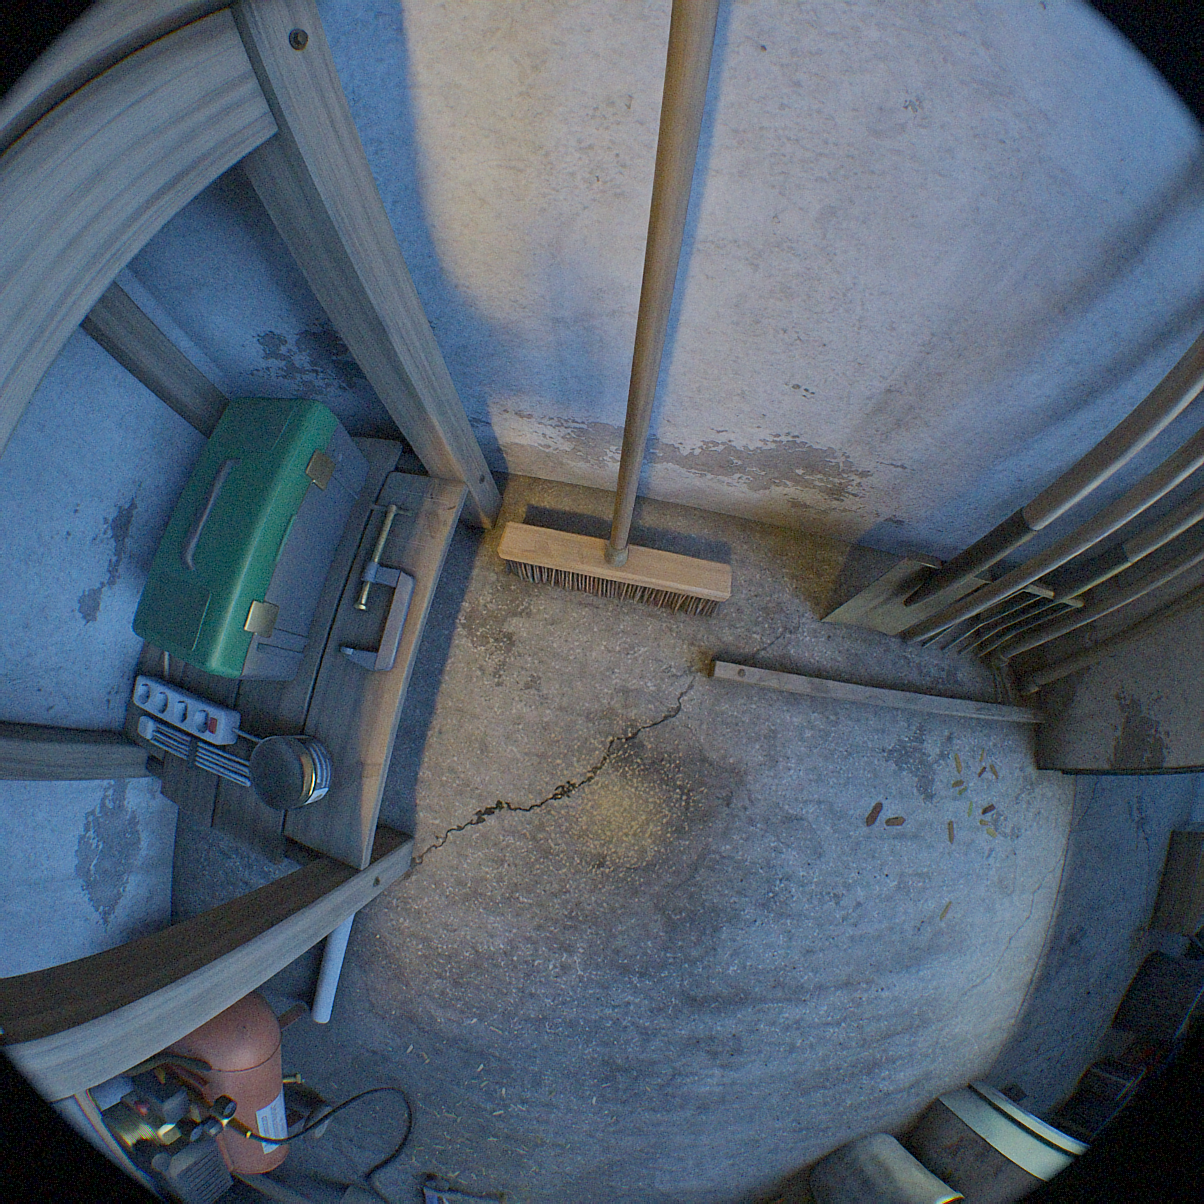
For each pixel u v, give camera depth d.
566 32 0.173
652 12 0.150
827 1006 0.547
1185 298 0.124
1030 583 0.502
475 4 0.148
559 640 0.784
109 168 0.074
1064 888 0.558
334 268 0.287
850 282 0.333
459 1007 0.565
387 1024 0.541
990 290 0.272
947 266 0.273
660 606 0.803
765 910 0.626
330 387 0.679
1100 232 0.151
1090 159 0.103
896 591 0.640
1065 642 0.679
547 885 0.650
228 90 0.106
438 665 0.770
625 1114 0.477
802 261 0.331
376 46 0.173
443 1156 0.410
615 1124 0.467
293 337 0.553
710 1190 0.363
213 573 0.427
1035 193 0.165
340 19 0.140
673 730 0.734
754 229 0.314
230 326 0.526
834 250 0.308
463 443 0.609
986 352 0.337
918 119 0.166
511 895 0.643
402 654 0.578
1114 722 0.492
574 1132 0.458
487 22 0.164
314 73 0.144
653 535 0.846
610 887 0.649
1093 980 0.416
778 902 0.630
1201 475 0.261
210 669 0.399
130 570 0.543
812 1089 0.472
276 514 0.473
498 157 0.286
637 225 0.339
